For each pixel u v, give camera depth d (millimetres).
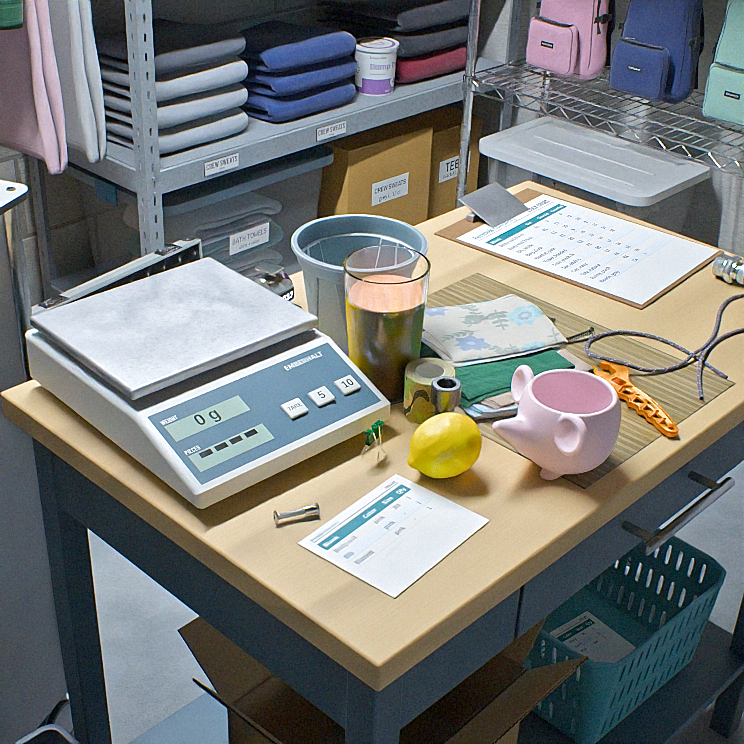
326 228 1368
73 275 2960
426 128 3081
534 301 1464
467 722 1408
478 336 1352
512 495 1122
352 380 1200
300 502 1103
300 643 1040
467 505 1107
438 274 1522
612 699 1576
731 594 2146
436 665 1043
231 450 1101
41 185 2815
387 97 2935
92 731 1480
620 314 1444
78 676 1427
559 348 1335
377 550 1045
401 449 1182
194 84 2511
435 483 1135
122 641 1996
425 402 1205
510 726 1303
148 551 1184
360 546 1049
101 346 1168
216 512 1086
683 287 1514
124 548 1220
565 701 1591
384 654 937
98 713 1476
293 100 2743
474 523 1082
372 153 2975
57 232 2940
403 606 986
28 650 1644
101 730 1492
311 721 1570
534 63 2912
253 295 1271
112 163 2523
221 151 2585
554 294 1485
